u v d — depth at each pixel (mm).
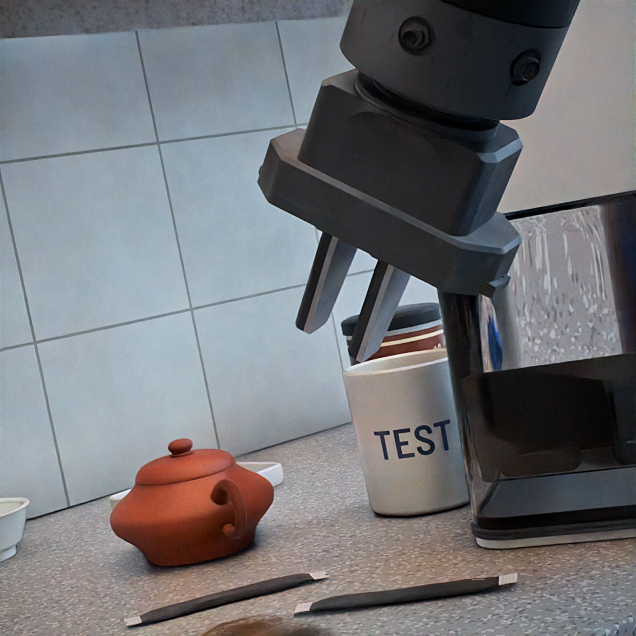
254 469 1044
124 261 1126
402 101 553
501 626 591
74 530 986
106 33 1129
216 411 1172
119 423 1115
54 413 1080
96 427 1102
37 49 1090
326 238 601
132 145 1137
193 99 1176
